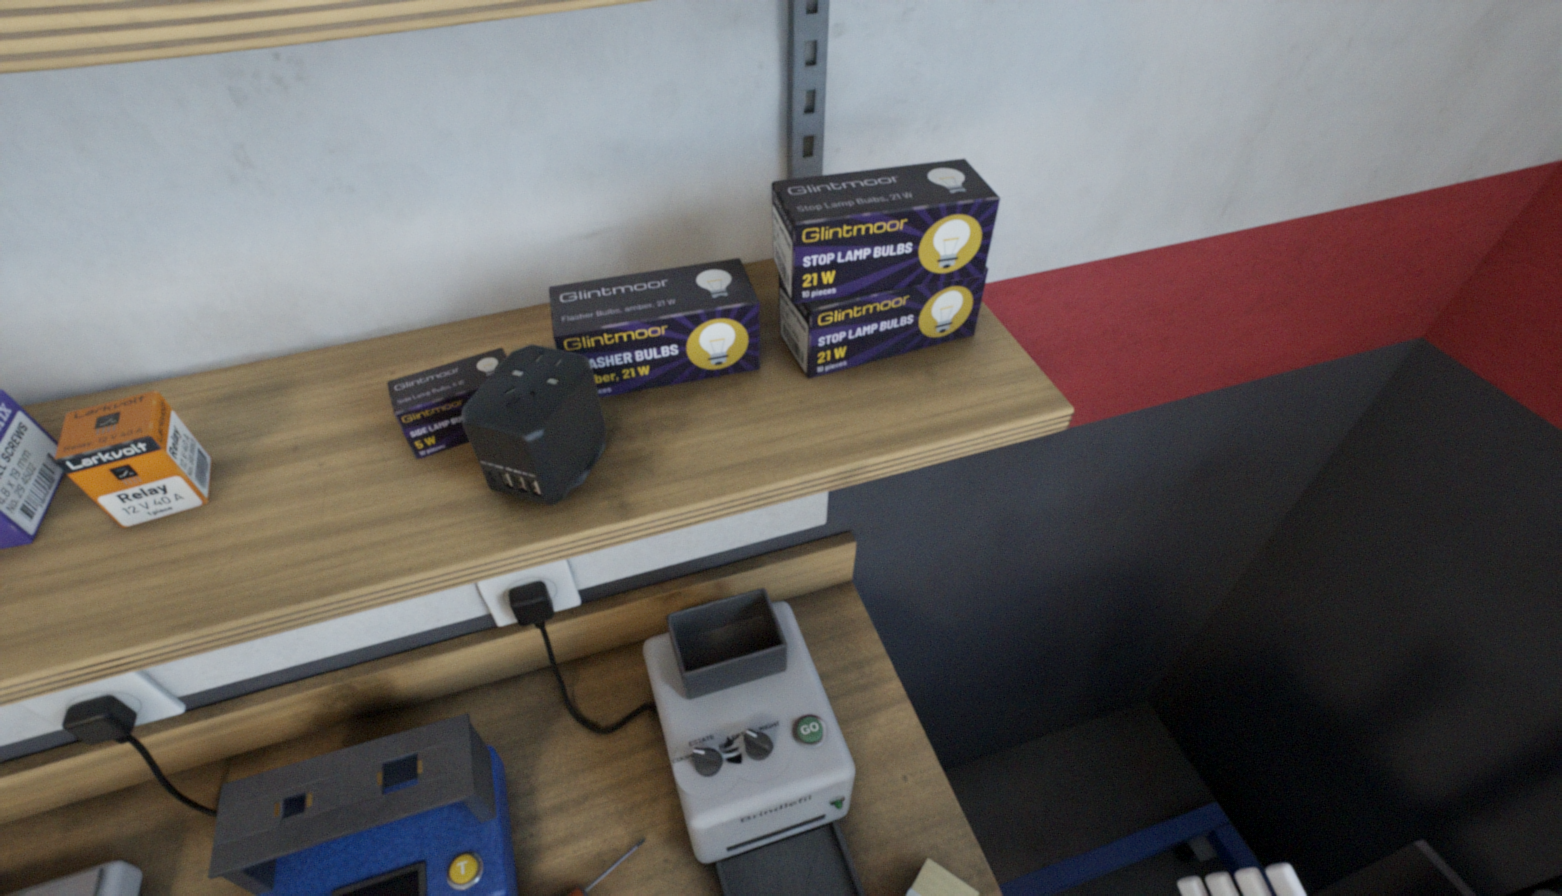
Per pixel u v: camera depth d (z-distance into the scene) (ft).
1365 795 4.308
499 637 2.800
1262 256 2.722
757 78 1.748
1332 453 3.986
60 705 2.195
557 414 1.365
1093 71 1.999
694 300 1.616
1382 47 2.237
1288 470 3.968
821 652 3.037
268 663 2.388
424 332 1.858
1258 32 2.071
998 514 3.389
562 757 2.772
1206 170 2.359
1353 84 2.300
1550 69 2.512
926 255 1.583
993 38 1.853
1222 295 2.806
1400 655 3.903
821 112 1.810
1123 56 1.995
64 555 1.431
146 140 1.473
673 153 1.810
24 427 1.490
